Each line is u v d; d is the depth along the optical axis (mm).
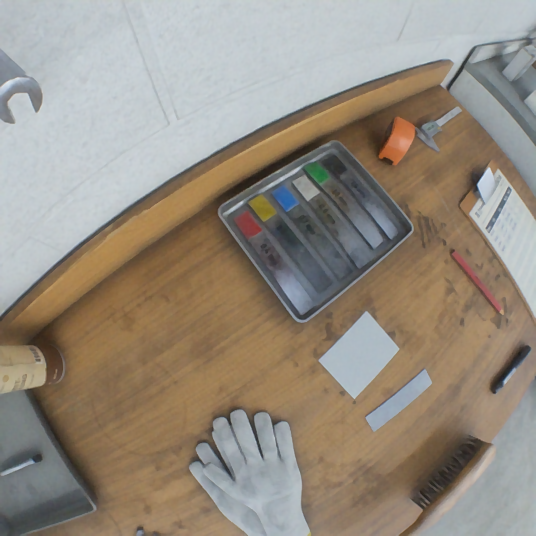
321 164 412
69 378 323
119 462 296
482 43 437
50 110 143
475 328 350
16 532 214
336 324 352
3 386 202
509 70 453
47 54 105
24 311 270
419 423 316
